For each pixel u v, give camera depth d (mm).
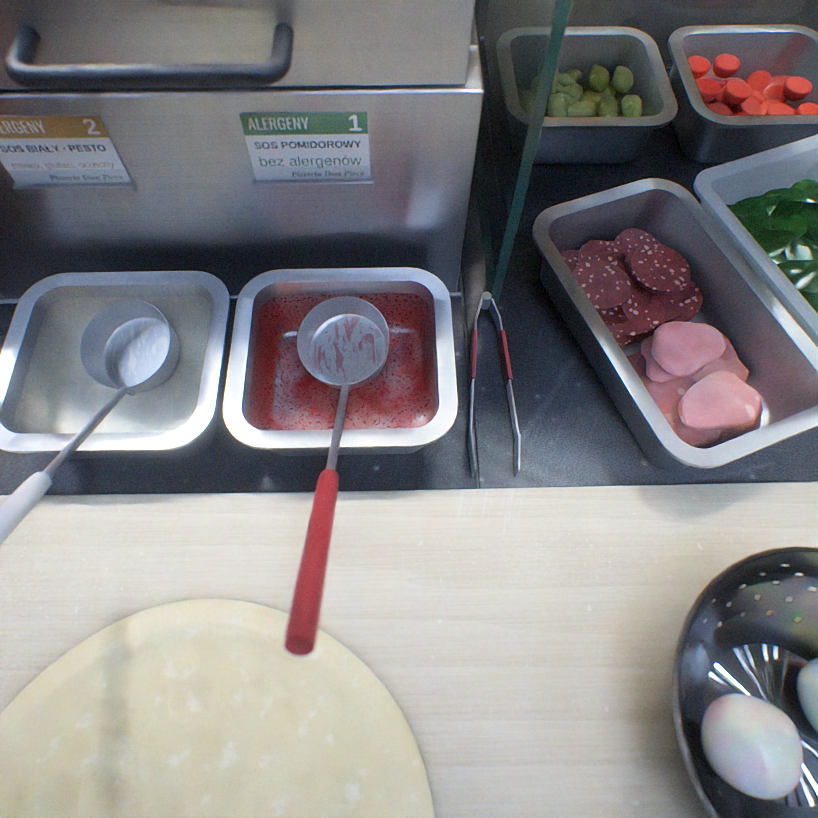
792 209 578
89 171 430
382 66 369
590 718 391
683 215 543
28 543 443
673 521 451
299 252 515
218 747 379
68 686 390
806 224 567
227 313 484
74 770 373
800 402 478
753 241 519
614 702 395
